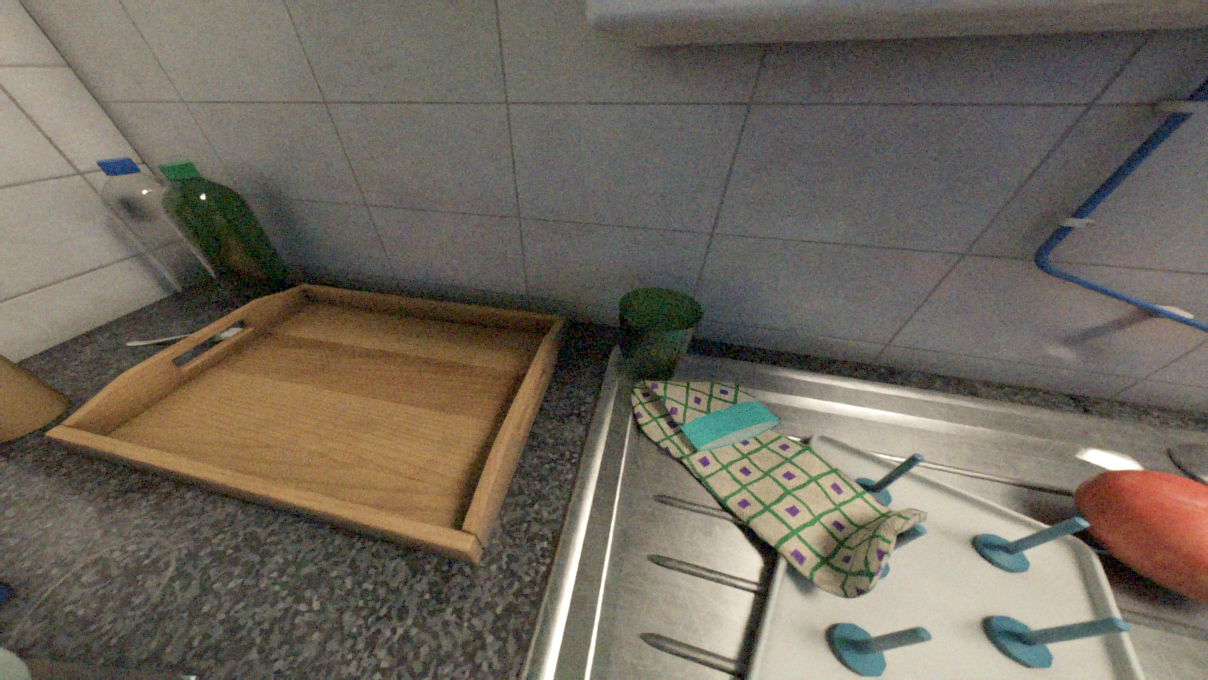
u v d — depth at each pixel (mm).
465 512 281
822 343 424
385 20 325
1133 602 236
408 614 234
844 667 208
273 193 502
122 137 508
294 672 212
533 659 213
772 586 235
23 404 351
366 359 433
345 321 500
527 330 472
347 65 360
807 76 273
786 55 269
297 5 336
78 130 469
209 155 488
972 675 204
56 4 401
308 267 591
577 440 342
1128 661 203
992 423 348
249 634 227
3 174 422
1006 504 289
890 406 367
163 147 501
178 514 290
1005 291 334
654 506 292
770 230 355
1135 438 332
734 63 280
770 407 375
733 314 431
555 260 448
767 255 372
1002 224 301
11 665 138
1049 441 331
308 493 266
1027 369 378
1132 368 349
